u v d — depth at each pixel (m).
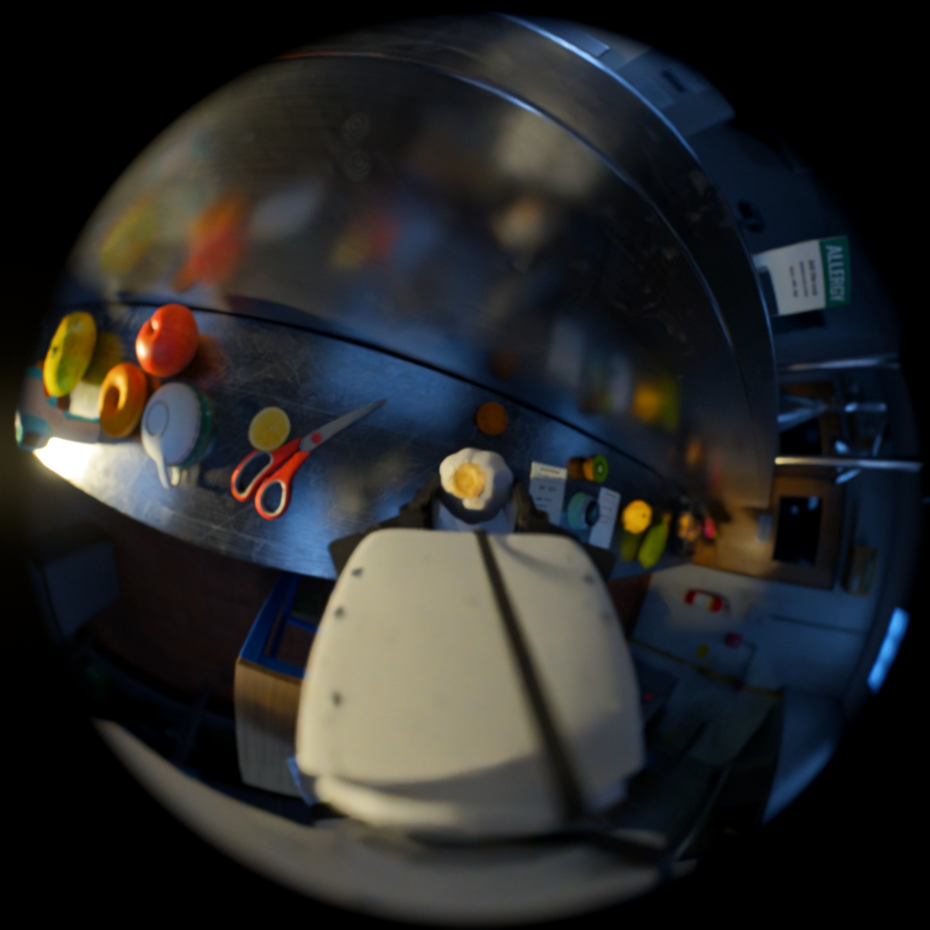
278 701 0.195
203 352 0.175
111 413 0.083
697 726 0.975
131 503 0.123
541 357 0.241
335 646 0.052
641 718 1.039
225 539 0.200
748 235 0.736
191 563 0.681
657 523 0.553
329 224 0.099
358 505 0.277
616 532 0.503
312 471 0.252
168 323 0.103
